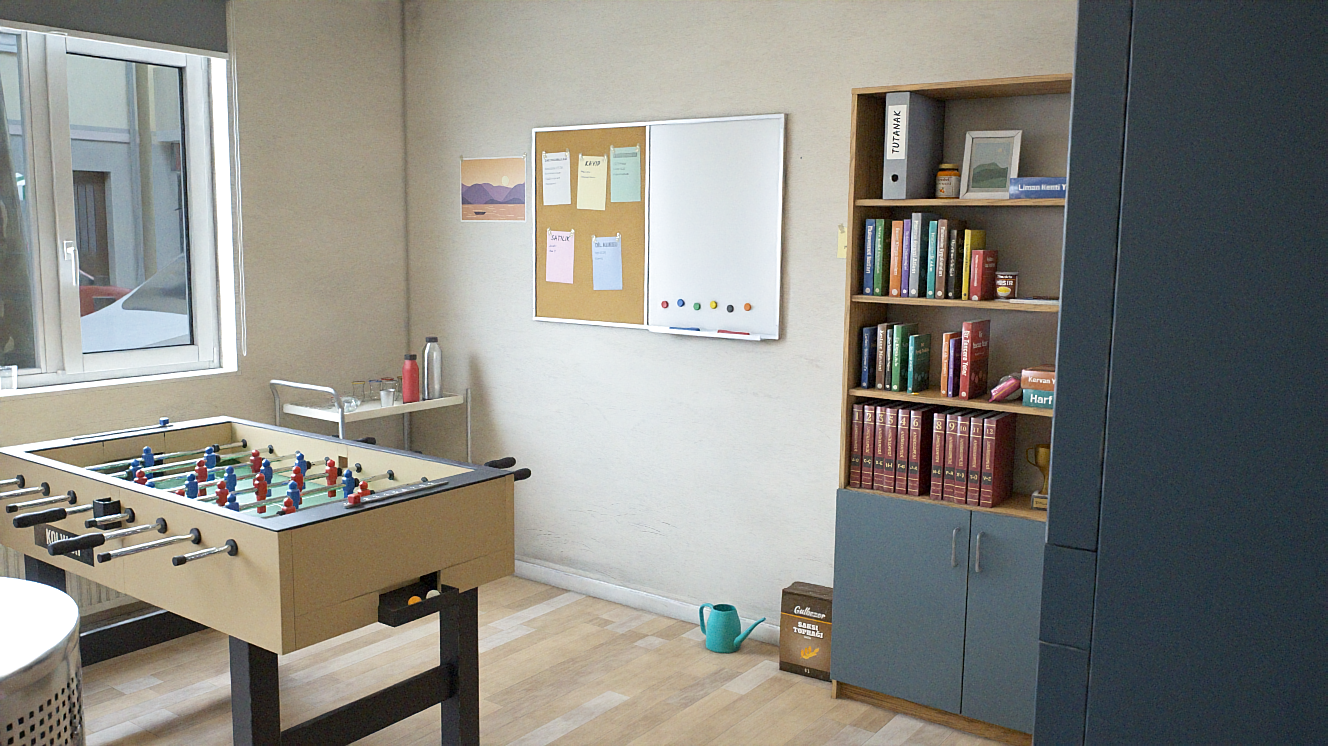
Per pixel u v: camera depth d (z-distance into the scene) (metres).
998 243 3.423
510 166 4.628
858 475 3.502
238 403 4.417
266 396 4.520
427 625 4.219
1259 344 1.123
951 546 3.291
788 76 3.817
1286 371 1.111
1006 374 3.449
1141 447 1.201
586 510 4.569
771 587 4.067
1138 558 1.215
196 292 4.334
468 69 4.719
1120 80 1.177
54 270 3.901
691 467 4.229
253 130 4.366
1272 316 1.114
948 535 3.293
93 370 4.026
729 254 4.015
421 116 4.919
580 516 4.592
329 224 4.701
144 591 2.760
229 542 2.494
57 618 1.539
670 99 4.118
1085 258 1.216
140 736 3.270
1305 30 1.072
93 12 3.800
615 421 4.429
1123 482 1.216
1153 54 1.155
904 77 3.569
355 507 2.593
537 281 4.585
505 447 4.812
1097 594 1.245
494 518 2.948
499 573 2.982
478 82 4.692
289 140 4.504
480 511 2.902
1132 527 1.215
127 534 2.595
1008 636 3.214
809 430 3.907
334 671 3.771
